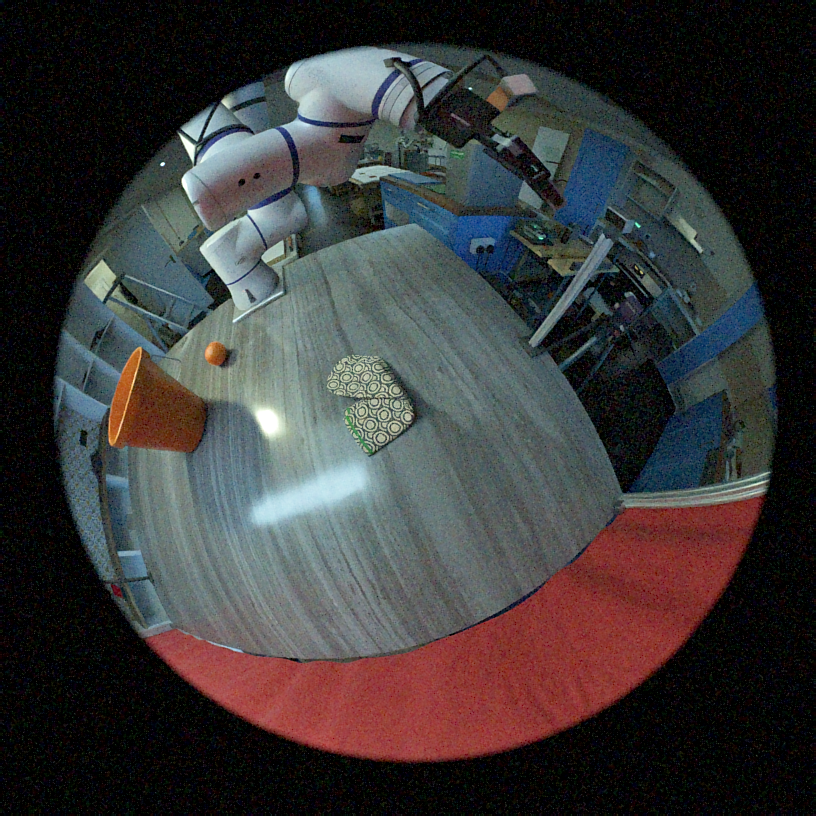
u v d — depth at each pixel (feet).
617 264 3.469
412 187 2.916
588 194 3.474
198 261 6.256
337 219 8.091
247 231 1.132
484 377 1.482
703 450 1.537
